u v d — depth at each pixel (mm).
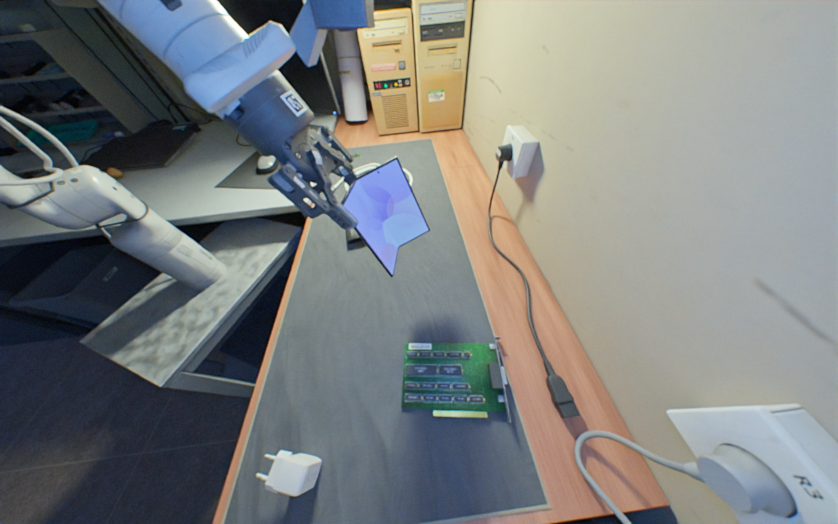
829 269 145
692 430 203
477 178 706
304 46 188
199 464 832
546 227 443
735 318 191
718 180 191
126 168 838
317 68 674
